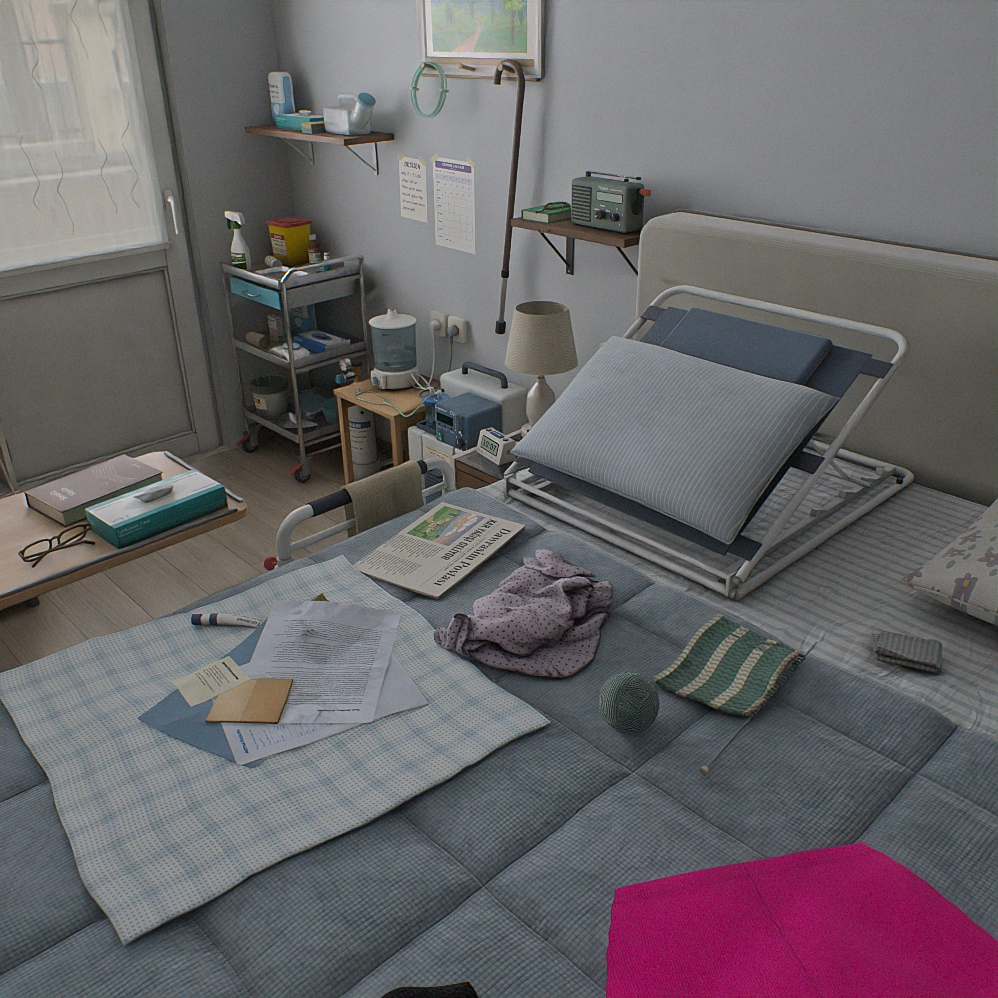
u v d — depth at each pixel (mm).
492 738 1311
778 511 1948
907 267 1965
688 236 2334
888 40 2027
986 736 1303
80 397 3640
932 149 2034
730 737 1321
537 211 2695
